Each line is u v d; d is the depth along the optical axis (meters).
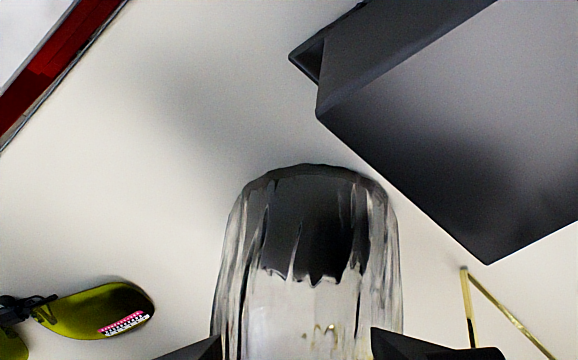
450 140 0.265
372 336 0.288
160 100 0.391
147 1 0.365
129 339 0.478
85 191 0.423
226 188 0.416
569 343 0.459
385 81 0.256
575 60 0.248
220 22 0.368
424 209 0.280
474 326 0.389
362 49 0.293
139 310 0.458
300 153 0.402
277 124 0.394
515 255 0.428
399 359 0.251
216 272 0.446
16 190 0.425
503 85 0.254
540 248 0.425
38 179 0.420
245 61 0.377
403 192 0.277
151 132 0.401
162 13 0.367
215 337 0.285
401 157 0.270
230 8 0.364
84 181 0.419
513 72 0.252
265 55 0.375
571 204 0.275
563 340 0.458
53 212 0.431
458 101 0.258
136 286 0.455
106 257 0.445
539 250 0.425
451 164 0.270
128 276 0.452
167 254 0.442
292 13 0.364
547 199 0.275
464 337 0.461
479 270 0.435
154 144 0.405
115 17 0.372
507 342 0.461
